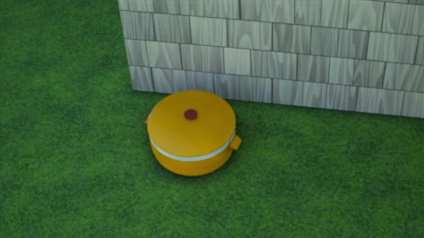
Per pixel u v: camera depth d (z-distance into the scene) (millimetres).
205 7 2955
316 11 2883
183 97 3106
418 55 2950
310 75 3114
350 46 2975
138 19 3050
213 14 2973
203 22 3009
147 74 3256
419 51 2935
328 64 3057
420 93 3085
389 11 2827
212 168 3029
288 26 2955
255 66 3127
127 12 3033
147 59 3195
